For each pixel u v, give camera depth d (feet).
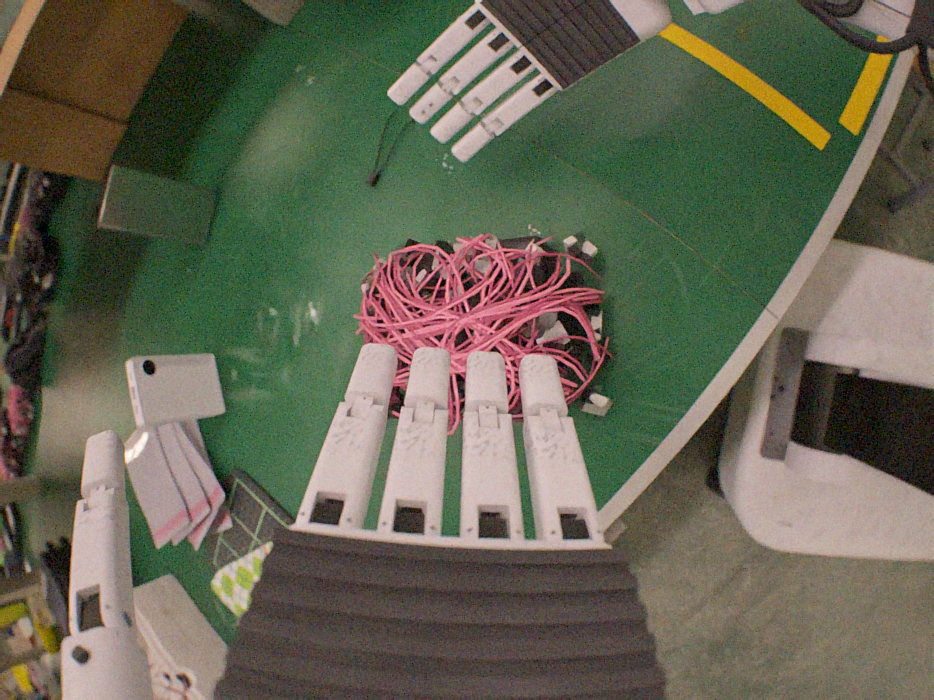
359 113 1.289
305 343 1.363
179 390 1.343
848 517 1.708
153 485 1.579
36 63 1.202
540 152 1.091
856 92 0.761
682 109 0.954
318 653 0.197
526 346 0.887
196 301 1.572
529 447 0.438
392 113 1.246
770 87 0.859
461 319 0.900
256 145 1.455
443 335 0.966
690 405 0.974
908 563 2.334
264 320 1.429
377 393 0.474
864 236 2.579
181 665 1.365
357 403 0.465
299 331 1.372
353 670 0.187
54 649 3.126
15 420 2.396
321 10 1.362
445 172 1.186
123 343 1.813
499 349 0.875
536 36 0.699
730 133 0.914
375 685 0.181
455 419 0.972
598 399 0.958
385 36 1.257
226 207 1.509
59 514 2.397
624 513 3.338
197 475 1.507
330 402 1.332
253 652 0.185
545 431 0.437
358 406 0.457
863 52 0.734
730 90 0.903
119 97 1.740
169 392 1.302
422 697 0.181
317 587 0.237
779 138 0.866
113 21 1.405
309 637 0.201
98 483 0.342
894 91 0.709
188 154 1.620
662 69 0.965
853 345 1.417
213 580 1.545
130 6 1.419
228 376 1.503
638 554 3.289
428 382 0.492
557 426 0.455
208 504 1.488
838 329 1.757
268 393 1.428
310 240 1.354
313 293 1.350
